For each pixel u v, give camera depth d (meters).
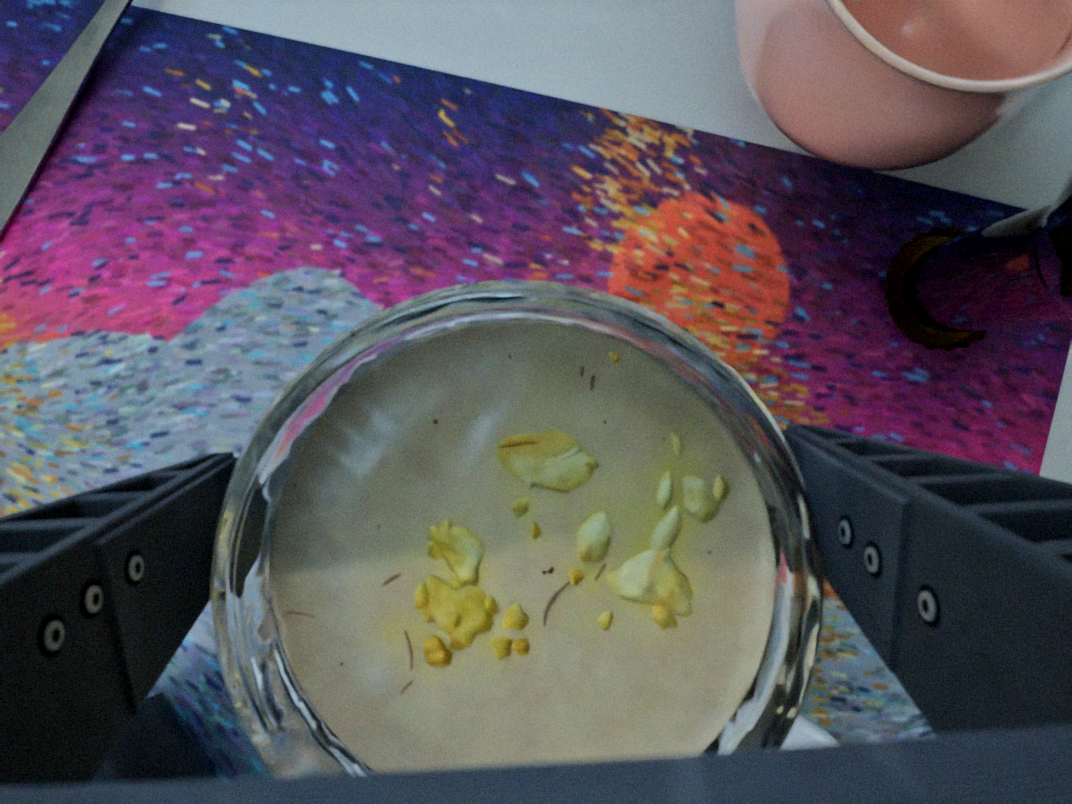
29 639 0.073
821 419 0.229
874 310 0.228
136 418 0.231
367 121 0.228
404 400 0.119
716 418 0.119
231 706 0.233
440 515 0.120
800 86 0.180
